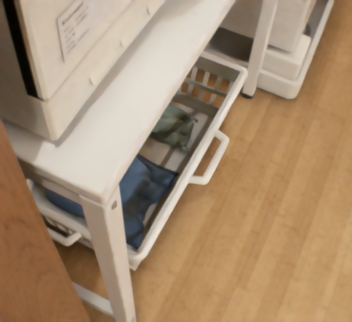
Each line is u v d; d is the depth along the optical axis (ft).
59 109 1.296
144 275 3.070
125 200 3.086
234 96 3.201
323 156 3.637
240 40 4.224
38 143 1.423
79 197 1.454
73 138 1.438
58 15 1.076
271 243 3.230
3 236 1.286
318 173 3.551
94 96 1.529
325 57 4.231
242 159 3.587
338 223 3.331
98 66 1.415
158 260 3.131
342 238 3.267
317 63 4.181
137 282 3.042
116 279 1.948
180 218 3.304
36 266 1.593
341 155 3.651
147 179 3.190
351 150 3.682
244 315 2.951
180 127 3.617
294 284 3.075
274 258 3.171
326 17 4.251
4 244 1.309
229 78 3.424
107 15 1.316
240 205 3.379
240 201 3.396
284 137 3.715
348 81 4.086
